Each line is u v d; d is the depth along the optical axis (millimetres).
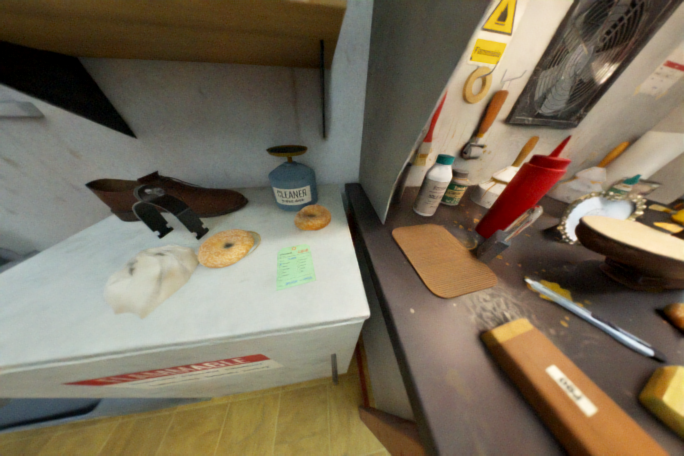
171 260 218
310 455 570
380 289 231
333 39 207
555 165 221
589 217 216
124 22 171
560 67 388
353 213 413
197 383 346
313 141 464
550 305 211
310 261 263
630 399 138
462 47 127
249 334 180
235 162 467
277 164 491
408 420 256
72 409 466
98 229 307
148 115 364
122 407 396
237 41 220
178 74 329
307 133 448
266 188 491
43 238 520
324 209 350
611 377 150
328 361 399
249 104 383
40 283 209
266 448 578
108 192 287
